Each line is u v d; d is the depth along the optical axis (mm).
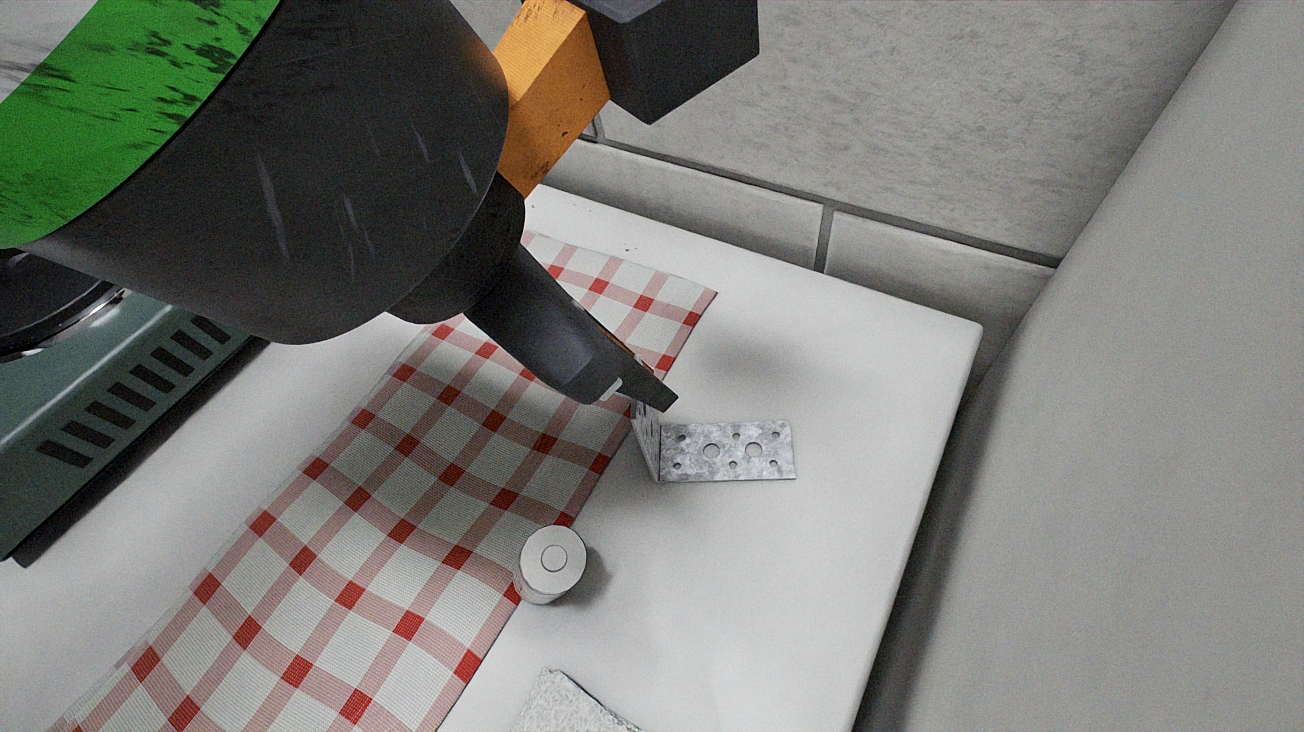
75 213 88
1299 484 94
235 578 351
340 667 316
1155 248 201
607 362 182
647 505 352
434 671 310
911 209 376
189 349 407
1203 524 114
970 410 458
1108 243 262
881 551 323
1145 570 128
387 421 404
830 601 311
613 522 349
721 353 410
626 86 159
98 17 73
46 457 358
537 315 171
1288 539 92
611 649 309
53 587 364
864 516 335
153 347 388
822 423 371
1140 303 195
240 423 420
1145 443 151
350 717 302
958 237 379
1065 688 141
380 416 406
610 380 187
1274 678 84
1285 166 138
